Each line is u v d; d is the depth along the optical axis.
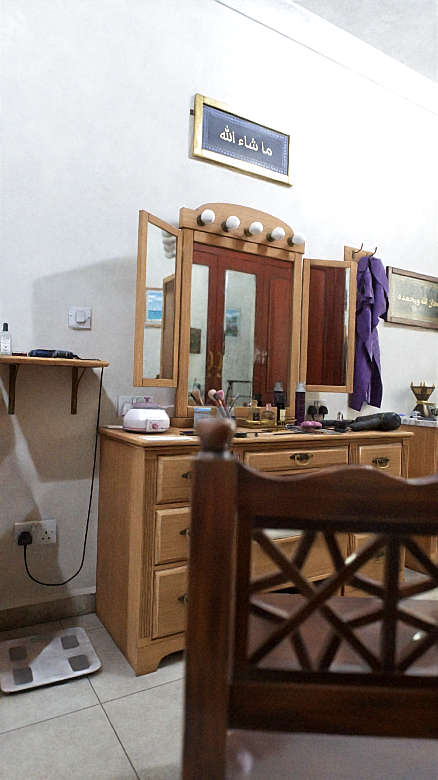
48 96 1.822
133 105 1.998
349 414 2.677
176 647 1.585
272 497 0.612
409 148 2.908
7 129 1.750
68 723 1.292
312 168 2.510
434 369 3.064
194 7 2.137
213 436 0.604
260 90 2.331
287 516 0.612
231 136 2.235
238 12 2.254
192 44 2.135
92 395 1.932
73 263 1.884
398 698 0.606
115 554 1.731
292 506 0.611
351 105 2.650
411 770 0.641
